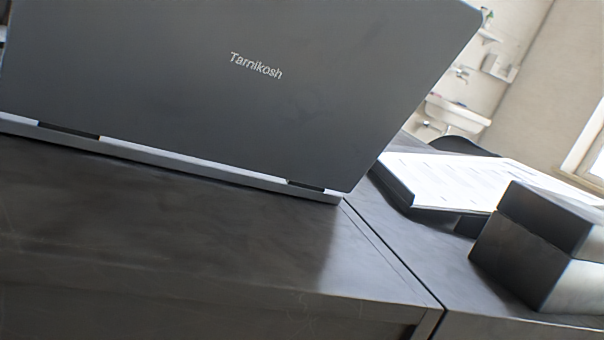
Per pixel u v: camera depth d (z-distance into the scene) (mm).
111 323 266
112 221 283
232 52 333
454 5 352
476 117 3327
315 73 363
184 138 375
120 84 329
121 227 281
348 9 333
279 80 359
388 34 355
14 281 236
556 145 3358
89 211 283
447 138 1431
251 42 332
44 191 284
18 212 253
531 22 3685
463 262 478
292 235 370
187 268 268
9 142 325
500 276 459
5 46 292
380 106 404
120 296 261
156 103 346
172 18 306
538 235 436
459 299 384
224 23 317
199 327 289
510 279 449
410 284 372
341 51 355
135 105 343
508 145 3724
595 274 443
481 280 449
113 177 339
